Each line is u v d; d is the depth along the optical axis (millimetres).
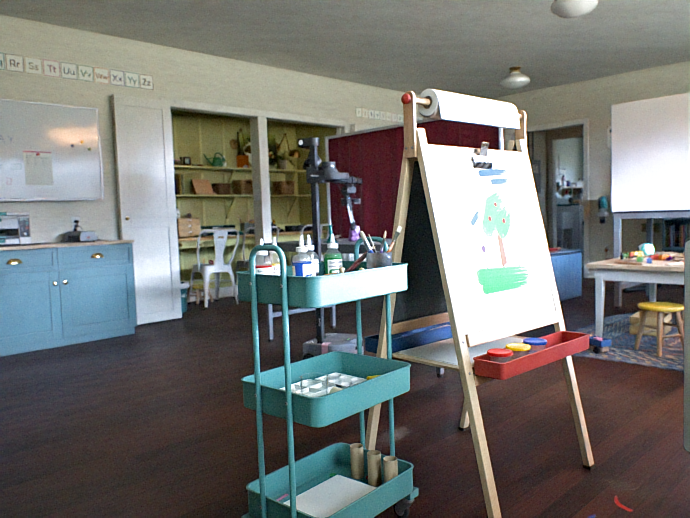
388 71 6845
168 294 5561
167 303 5556
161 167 5475
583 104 7741
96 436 2596
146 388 3322
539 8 4877
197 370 3684
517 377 3287
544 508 1837
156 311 5481
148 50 5454
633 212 5214
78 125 5021
